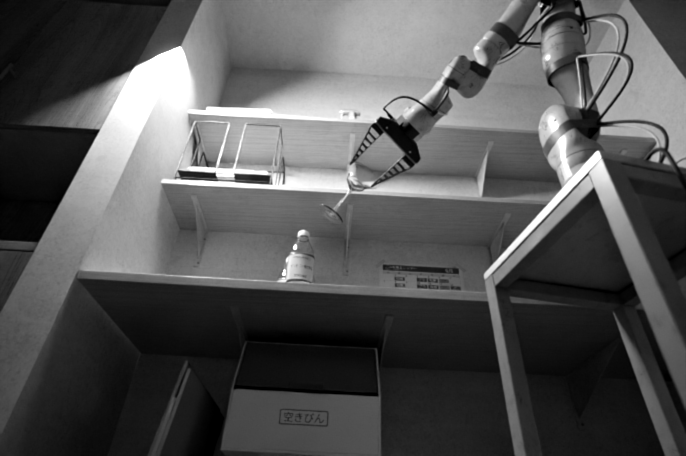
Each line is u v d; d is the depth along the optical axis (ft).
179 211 5.209
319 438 3.134
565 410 4.367
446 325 3.703
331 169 6.218
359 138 5.751
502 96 7.389
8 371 2.877
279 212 5.147
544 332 3.744
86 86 4.715
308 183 6.043
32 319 3.097
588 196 2.049
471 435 4.196
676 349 1.478
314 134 5.728
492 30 3.530
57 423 3.201
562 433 4.236
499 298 2.695
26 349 2.968
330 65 7.487
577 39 3.195
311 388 3.336
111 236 3.831
